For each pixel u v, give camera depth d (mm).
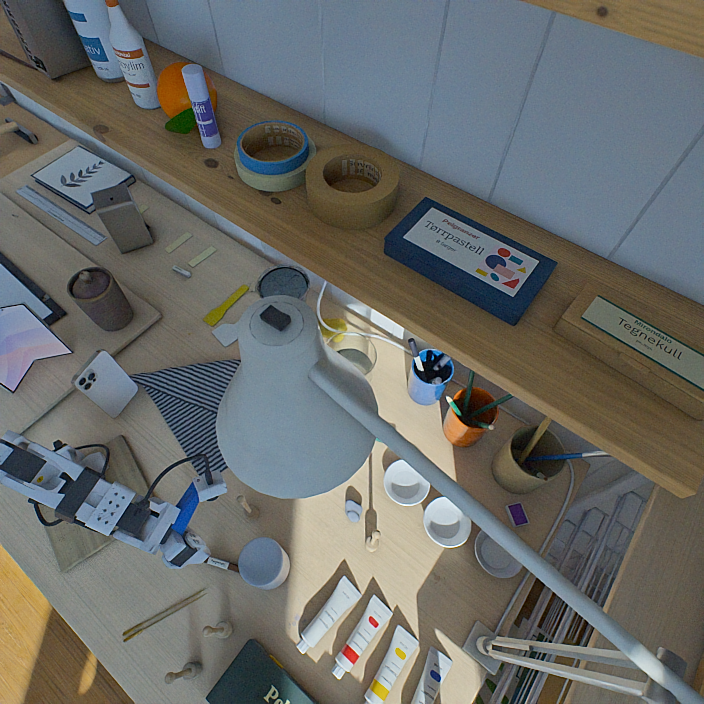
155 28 717
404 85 514
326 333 882
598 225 486
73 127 1215
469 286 454
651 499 590
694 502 584
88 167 1130
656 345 414
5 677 1215
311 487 344
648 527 568
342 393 274
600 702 478
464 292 465
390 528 716
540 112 442
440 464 770
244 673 600
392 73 513
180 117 573
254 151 590
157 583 674
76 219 1061
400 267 495
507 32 412
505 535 269
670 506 581
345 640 639
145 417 810
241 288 957
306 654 631
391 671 605
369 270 493
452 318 461
